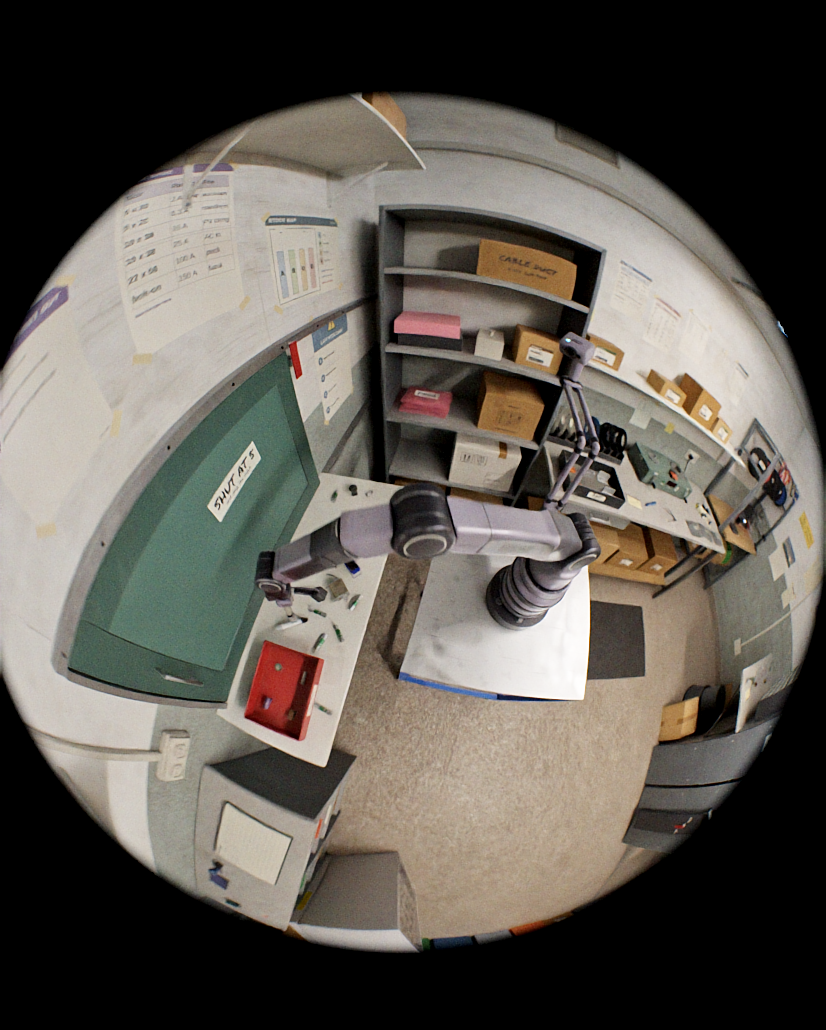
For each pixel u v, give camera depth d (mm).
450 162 347
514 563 644
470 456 1421
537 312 934
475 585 791
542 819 763
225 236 228
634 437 1249
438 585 792
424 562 1875
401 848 730
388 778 1058
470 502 367
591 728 1121
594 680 1323
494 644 686
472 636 702
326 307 718
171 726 342
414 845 746
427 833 807
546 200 402
